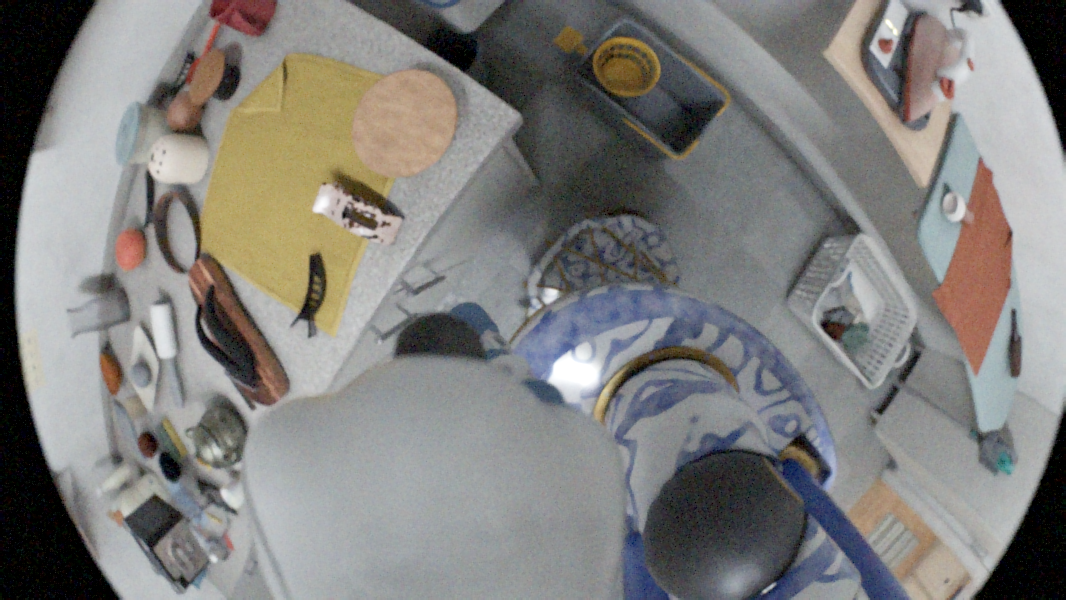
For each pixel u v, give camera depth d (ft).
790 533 0.513
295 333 1.548
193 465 1.792
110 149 1.120
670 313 1.172
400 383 0.182
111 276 1.566
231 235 1.485
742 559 0.496
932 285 3.114
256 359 1.491
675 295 1.200
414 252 1.478
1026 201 0.988
